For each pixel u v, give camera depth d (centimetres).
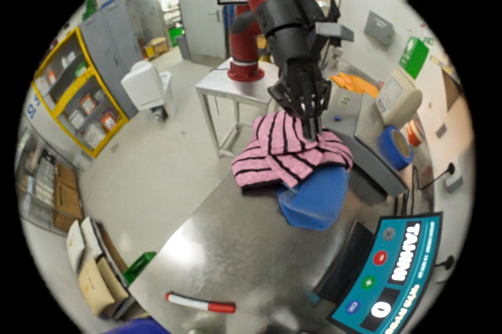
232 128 132.5
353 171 30.2
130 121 163.1
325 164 21.5
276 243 24.1
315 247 23.4
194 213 26.5
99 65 73.3
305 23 10.8
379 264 14.2
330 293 17.7
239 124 144.4
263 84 64.2
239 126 146.9
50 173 52.5
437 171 18.7
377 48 67.6
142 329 17.3
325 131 29.2
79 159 109.4
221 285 20.6
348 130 27.1
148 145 142.7
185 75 206.9
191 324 15.8
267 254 23.3
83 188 116.5
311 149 22.9
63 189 72.7
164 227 106.3
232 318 17.2
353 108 31.1
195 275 21.2
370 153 24.5
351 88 45.5
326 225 23.7
